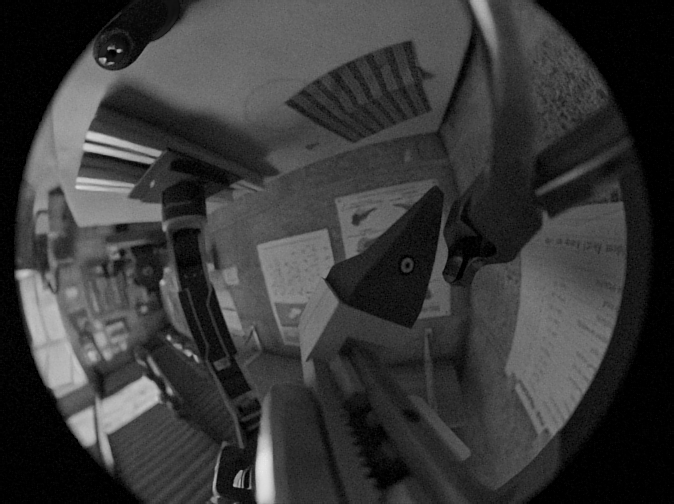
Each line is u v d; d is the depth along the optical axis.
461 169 0.323
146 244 0.560
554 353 0.070
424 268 0.064
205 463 0.233
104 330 0.619
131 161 0.139
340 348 0.058
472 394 0.285
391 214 0.452
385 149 0.435
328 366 0.055
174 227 0.215
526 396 0.089
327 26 0.076
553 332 0.082
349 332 0.058
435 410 0.266
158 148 0.130
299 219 0.553
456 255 0.066
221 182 0.277
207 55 0.069
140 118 0.088
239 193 0.503
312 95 0.183
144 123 0.097
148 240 0.520
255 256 0.640
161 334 1.089
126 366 0.703
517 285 0.178
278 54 0.103
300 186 0.538
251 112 0.187
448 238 0.061
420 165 0.408
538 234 0.121
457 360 0.425
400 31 0.078
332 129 0.284
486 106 0.141
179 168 0.178
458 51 0.085
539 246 0.121
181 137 0.169
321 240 0.531
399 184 0.437
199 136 0.189
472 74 0.125
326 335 0.056
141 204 0.279
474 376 0.303
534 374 0.093
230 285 0.728
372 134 0.321
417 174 0.416
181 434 0.345
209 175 0.244
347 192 0.488
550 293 0.099
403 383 0.404
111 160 0.102
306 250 0.554
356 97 0.195
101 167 0.085
